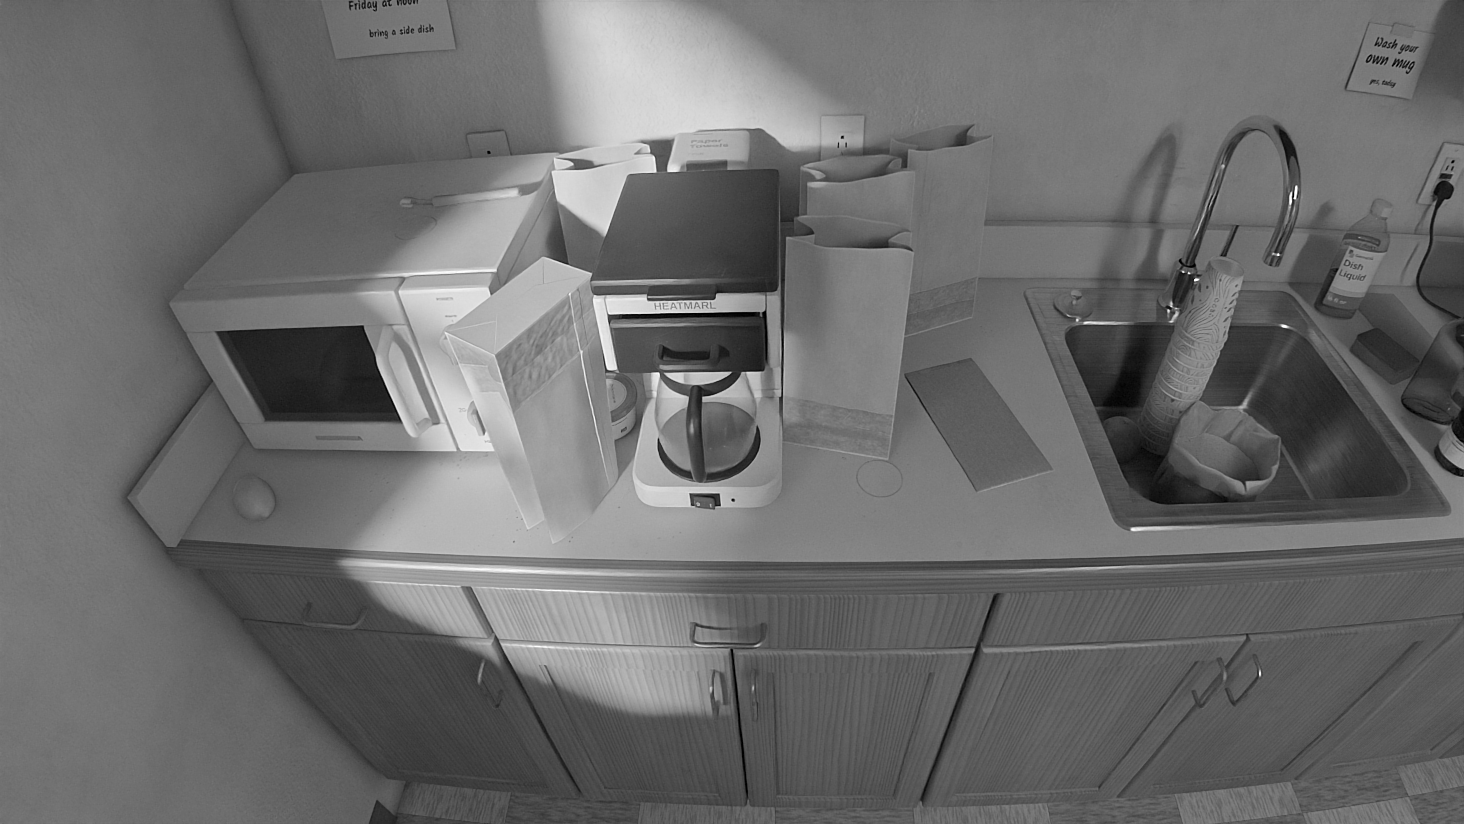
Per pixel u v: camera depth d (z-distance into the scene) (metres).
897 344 0.851
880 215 0.943
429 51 1.062
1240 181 1.125
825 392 0.923
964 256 1.095
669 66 1.071
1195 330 1.015
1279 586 0.857
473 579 0.882
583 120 1.130
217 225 1.016
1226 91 1.032
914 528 0.879
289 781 1.145
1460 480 0.861
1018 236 1.203
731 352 0.751
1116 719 1.113
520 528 0.909
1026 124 1.097
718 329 0.733
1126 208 1.176
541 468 0.807
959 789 1.311
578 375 0.812
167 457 0.891
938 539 0.865
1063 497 0.899
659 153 1.162
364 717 1.245
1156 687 1.042
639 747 1.233
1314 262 1.188
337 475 0.990
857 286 0.815
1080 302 1.179
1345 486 1.000
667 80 1.085
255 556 0.892
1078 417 0.994
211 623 0.992
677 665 1.018
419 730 1.259
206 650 0.978
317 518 0.932
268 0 1.006
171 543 0.895
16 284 0.681
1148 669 1.006
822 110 1.104
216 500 0.962
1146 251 1.203
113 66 0.799
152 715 0.862
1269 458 0.973
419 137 1.155
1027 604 0.890
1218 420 1.033
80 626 0.759
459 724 1.225
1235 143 0.965
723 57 1.059
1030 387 1.050
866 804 1.351
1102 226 1.182
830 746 1.193
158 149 0.889
